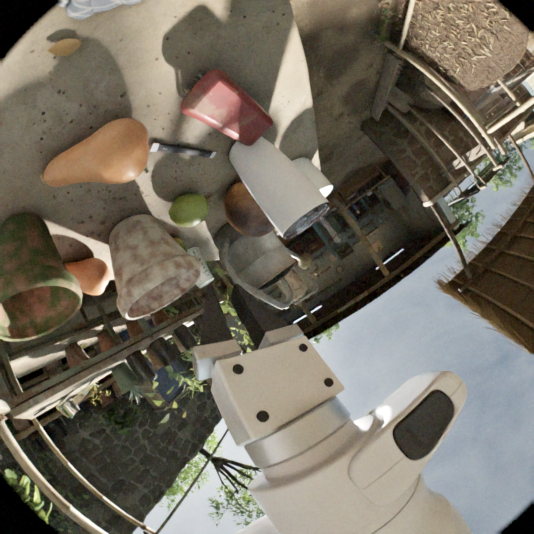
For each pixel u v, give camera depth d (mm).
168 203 298
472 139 1268
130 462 1231
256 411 77
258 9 67
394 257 6017
